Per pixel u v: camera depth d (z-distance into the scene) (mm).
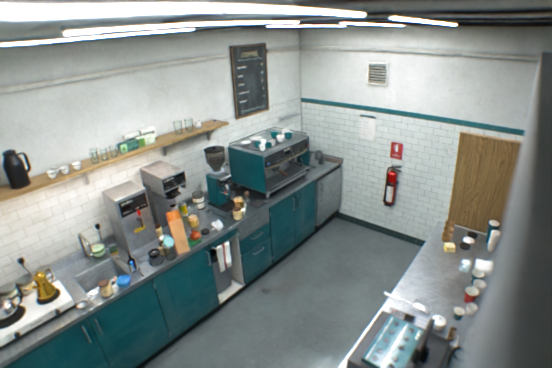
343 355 2650
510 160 2134
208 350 2742
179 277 2627
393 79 3532
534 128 339
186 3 552
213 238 2819
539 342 101
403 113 3589
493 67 2843
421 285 2091
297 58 4191
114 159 2376
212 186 3220
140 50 2573
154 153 2912
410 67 3363
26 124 2046
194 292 2799
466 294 1883
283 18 1531
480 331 159
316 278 3579
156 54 2695
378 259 3818
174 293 2619
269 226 3445
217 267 3117
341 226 4515
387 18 1796
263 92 3818
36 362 1823
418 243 4005
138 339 2416
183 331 2792
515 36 2642
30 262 2240
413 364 1371
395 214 4091
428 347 1435
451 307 1890
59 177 2094
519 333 105
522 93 2756
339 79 3968
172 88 2904
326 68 4030
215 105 3343
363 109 3896
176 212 2635
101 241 2653
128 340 2342
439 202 3652
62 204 2352
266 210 3342
